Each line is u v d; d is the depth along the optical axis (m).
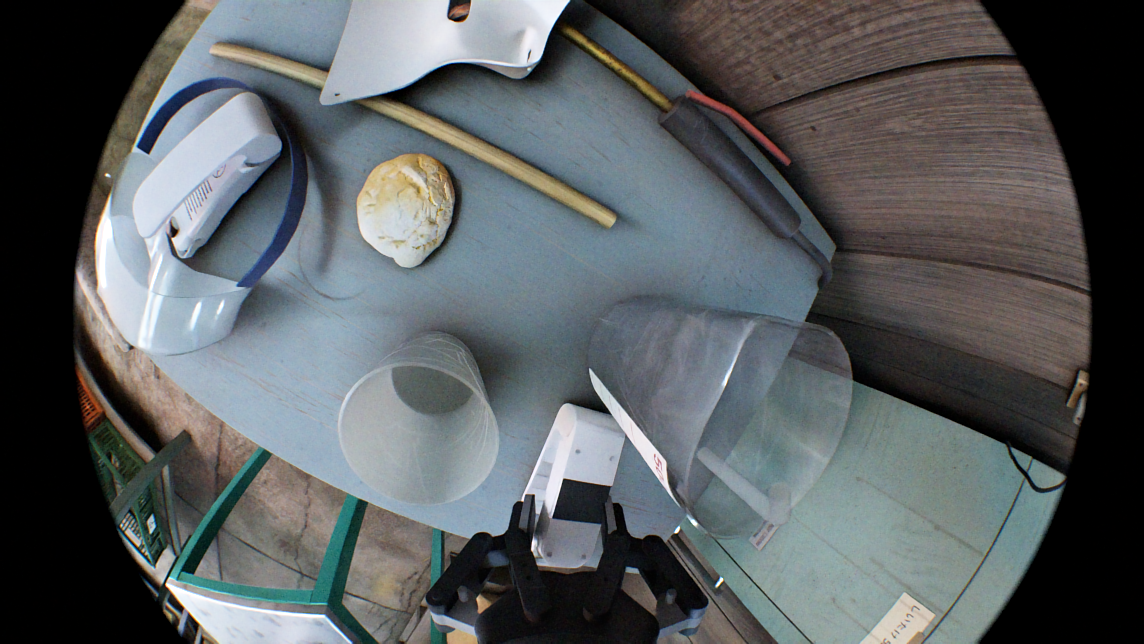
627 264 0.243
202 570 0.793
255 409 0.180
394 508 0.225
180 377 0.153
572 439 0.213
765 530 0.595
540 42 0.171
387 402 0.211
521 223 0.216
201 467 0.796
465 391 0.226
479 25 0.157
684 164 0.241
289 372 0.186
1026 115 0.053
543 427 0.248
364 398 0.206
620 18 0.213
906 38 0.094
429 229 0.187
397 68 0.162
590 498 0.212
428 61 0.163
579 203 0.213
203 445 0.796
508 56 0.177
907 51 0.101
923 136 0.140
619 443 0.226
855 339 0.512
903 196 0.200
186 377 0.155
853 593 0.373
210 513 0.293
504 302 0.223
